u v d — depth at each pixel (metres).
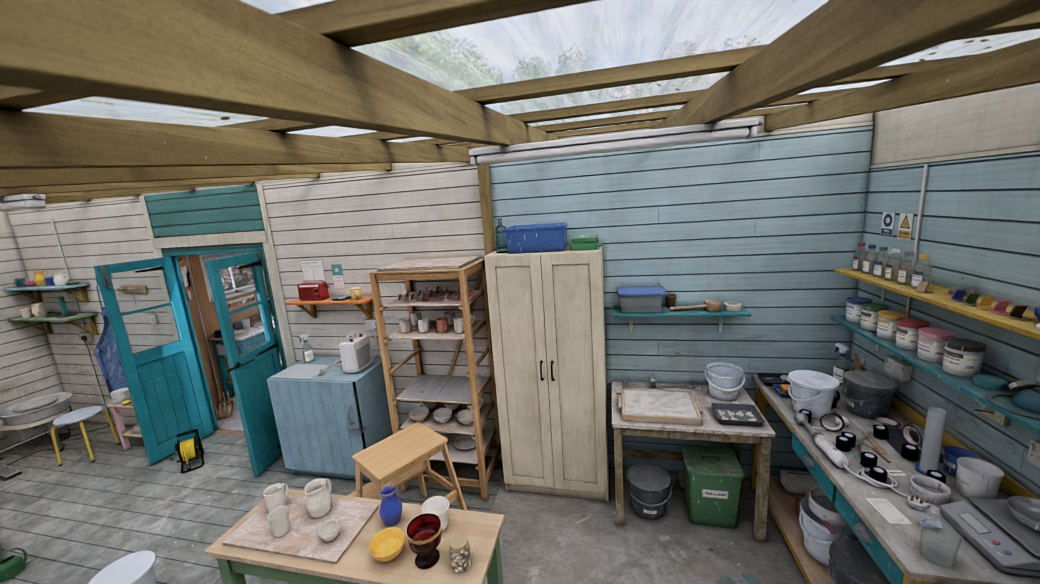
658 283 2.782
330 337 3.526
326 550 1.587
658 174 2.635
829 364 2.637
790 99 1.887
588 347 2.582
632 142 1.270
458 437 3.175
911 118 2.038
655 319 2.838
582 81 0.980
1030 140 1.466
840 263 2.500
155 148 0.884
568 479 2.821
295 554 1.579
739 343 2.740
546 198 2.836
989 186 1.618
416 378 3.408
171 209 3.636
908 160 2.054
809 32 0.566
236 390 3.195
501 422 2.840
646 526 2.571
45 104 0.666
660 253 2.736
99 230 3.900
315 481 1.811
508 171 2.858
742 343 2.736
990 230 1.618
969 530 1.369
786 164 2.456
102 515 3.037
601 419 2.658
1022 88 1.490
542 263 2.528
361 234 3.239
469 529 1.654
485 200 2.845
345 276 3.358
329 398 3.037
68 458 3.851
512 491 2.972
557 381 2.674
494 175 2.887
